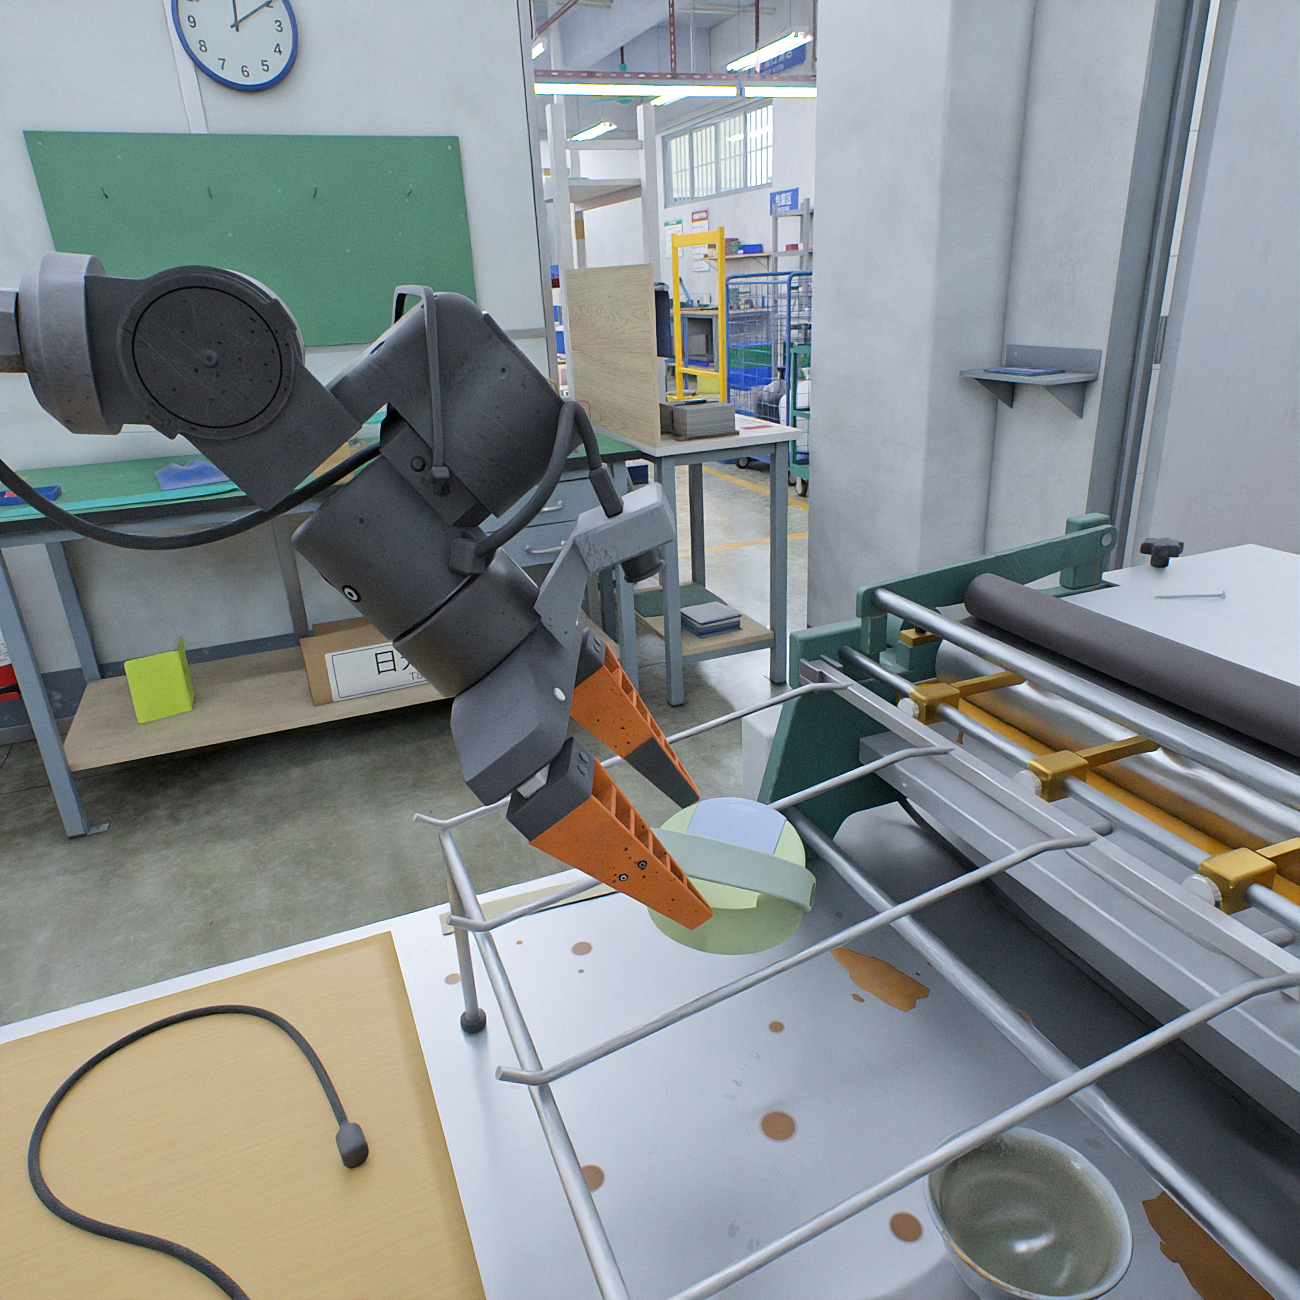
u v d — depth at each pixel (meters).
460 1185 0.480
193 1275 0.446
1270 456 2.300
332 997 0.610
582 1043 0.563
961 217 2.202
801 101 9.450
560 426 0.333
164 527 2.231
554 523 2.582
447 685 0.363
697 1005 0.383
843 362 2.626
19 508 2.201
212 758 2.749
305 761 2.702
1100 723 0.554
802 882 0.401
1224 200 1.986
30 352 0.292
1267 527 2.381
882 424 2.510
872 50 2.293
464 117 2.818
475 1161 0.493
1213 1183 0.464
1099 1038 0.549
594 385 2.954
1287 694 0.470
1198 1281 0.421
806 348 5.073
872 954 0.623
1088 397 2.144
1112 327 2.050
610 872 0.350
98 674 2.871
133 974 1.894
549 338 3.111
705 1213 0.460
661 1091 0.528
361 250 2.812
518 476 0.350
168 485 2.374
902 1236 0.445
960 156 2.152
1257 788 0.408
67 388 0.296
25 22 2.401
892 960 0.617
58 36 2.431
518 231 2.973
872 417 2.546
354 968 0.635
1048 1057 0.473
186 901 2.109
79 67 2.464
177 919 2.051
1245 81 1.909
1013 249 2.273
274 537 2.999
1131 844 0.511
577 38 9.962
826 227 2.590
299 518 3.008
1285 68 1.938
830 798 0.711
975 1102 0.512
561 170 2.969
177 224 2.628
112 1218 0.475
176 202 2.611
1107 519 0.722
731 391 10.330
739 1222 0.455
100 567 2.848
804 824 0.676
